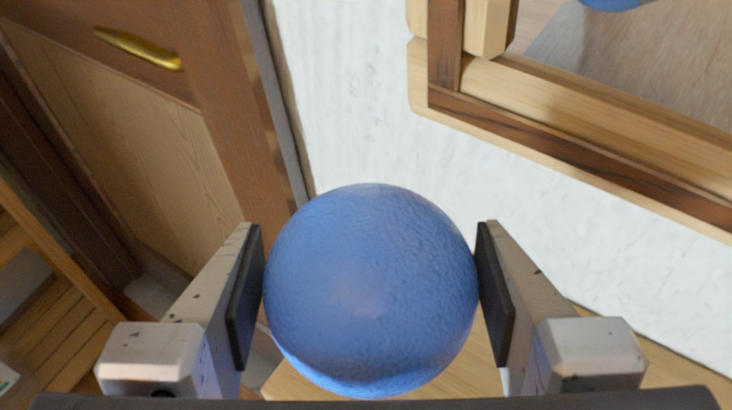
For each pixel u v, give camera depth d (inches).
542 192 8.93
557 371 3.03
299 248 4.44
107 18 21.02
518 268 4.21
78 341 52.51
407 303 4.17
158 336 3.24
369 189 4.72
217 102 12.23
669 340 9.60
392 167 10.97
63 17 23.59
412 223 4.43
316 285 4.24
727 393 9.07
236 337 4.10
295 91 11.06
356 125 10.67
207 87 12.00
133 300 57.75
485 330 10.32
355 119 10.55
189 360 3.13
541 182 8.78
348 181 12.38
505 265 4.31
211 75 11.52
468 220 10.73
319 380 4.54
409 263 4.23
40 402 2.68
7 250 38.86
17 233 39.80
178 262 46.59
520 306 3.87
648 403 2.63
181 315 3.69
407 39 8.28
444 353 4.45
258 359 52.68
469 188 10.00
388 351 4.20
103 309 49.64
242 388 50.98
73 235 49.81
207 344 3.43
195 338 3.28
